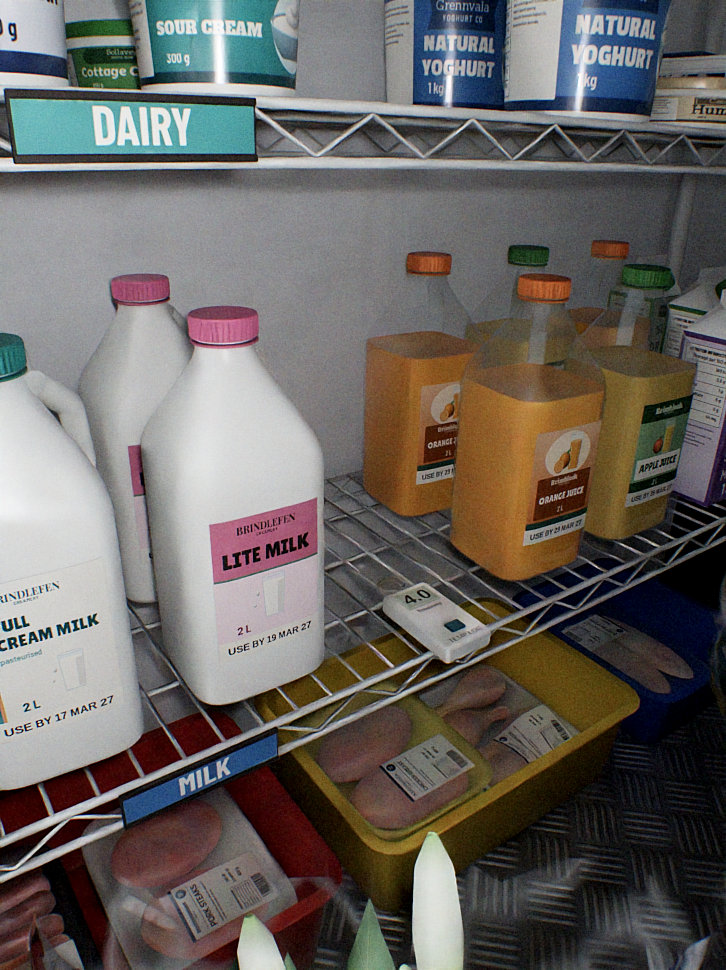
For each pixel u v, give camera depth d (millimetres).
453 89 620
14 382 382
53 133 293
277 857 772
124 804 442
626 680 969
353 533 930
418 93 629
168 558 487
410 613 589
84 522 393
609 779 941
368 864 745
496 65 621
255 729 492
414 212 807
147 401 551
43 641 405
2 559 376
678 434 715
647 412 675
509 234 899
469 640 561
